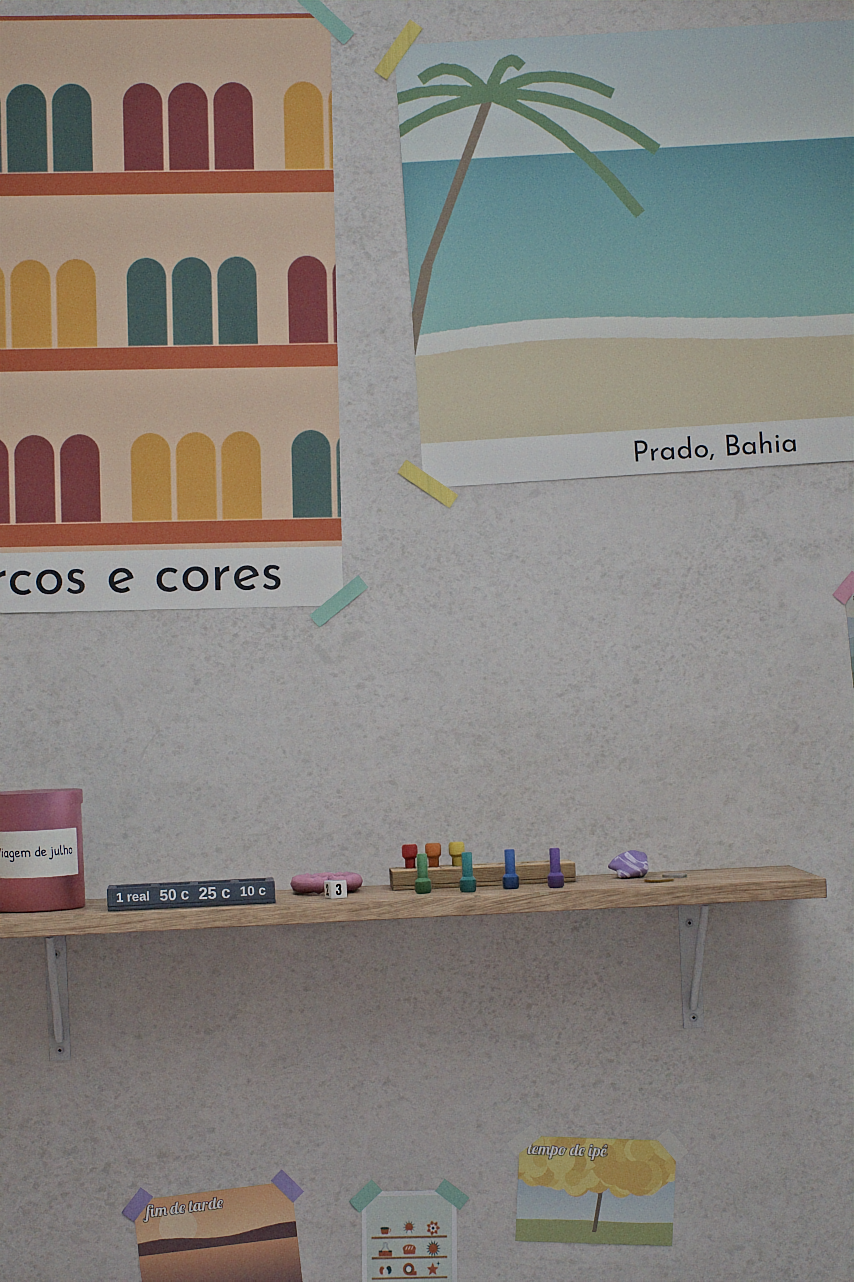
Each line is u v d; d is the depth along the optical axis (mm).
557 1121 3119
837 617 3138
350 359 3107
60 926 2909
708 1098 3129
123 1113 3091
